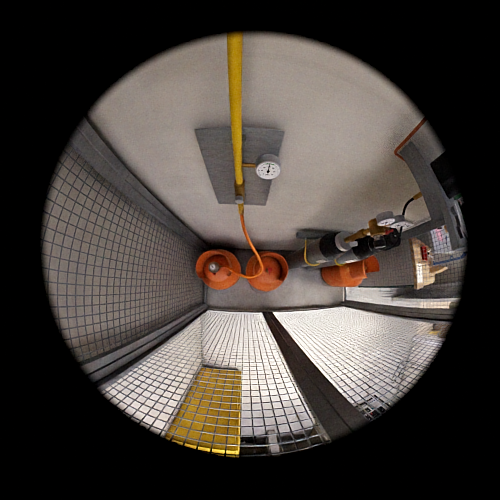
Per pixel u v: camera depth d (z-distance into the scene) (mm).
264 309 1235
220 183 375
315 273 1349
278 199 494
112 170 219
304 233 763
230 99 127
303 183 394
